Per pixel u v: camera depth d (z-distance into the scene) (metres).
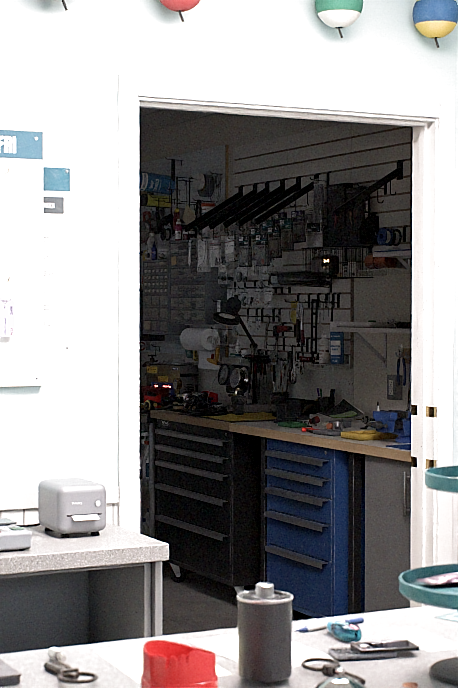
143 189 8.784
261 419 7.046
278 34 4.060
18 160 3.702
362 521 6.171
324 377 7.349
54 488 3.539
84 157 3.805
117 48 3.839
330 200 7.060
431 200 4.334
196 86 3.936
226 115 8.291
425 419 4.373
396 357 6.762
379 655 2.158
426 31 4.184
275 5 4.054
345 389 7.169
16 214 3.703
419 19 4.174
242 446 6.960
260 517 7.015
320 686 1.847
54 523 3.533
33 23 3.731
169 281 8.583
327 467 6.152
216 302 8.186
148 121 8.766
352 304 7.088
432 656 2.174
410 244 6.619
